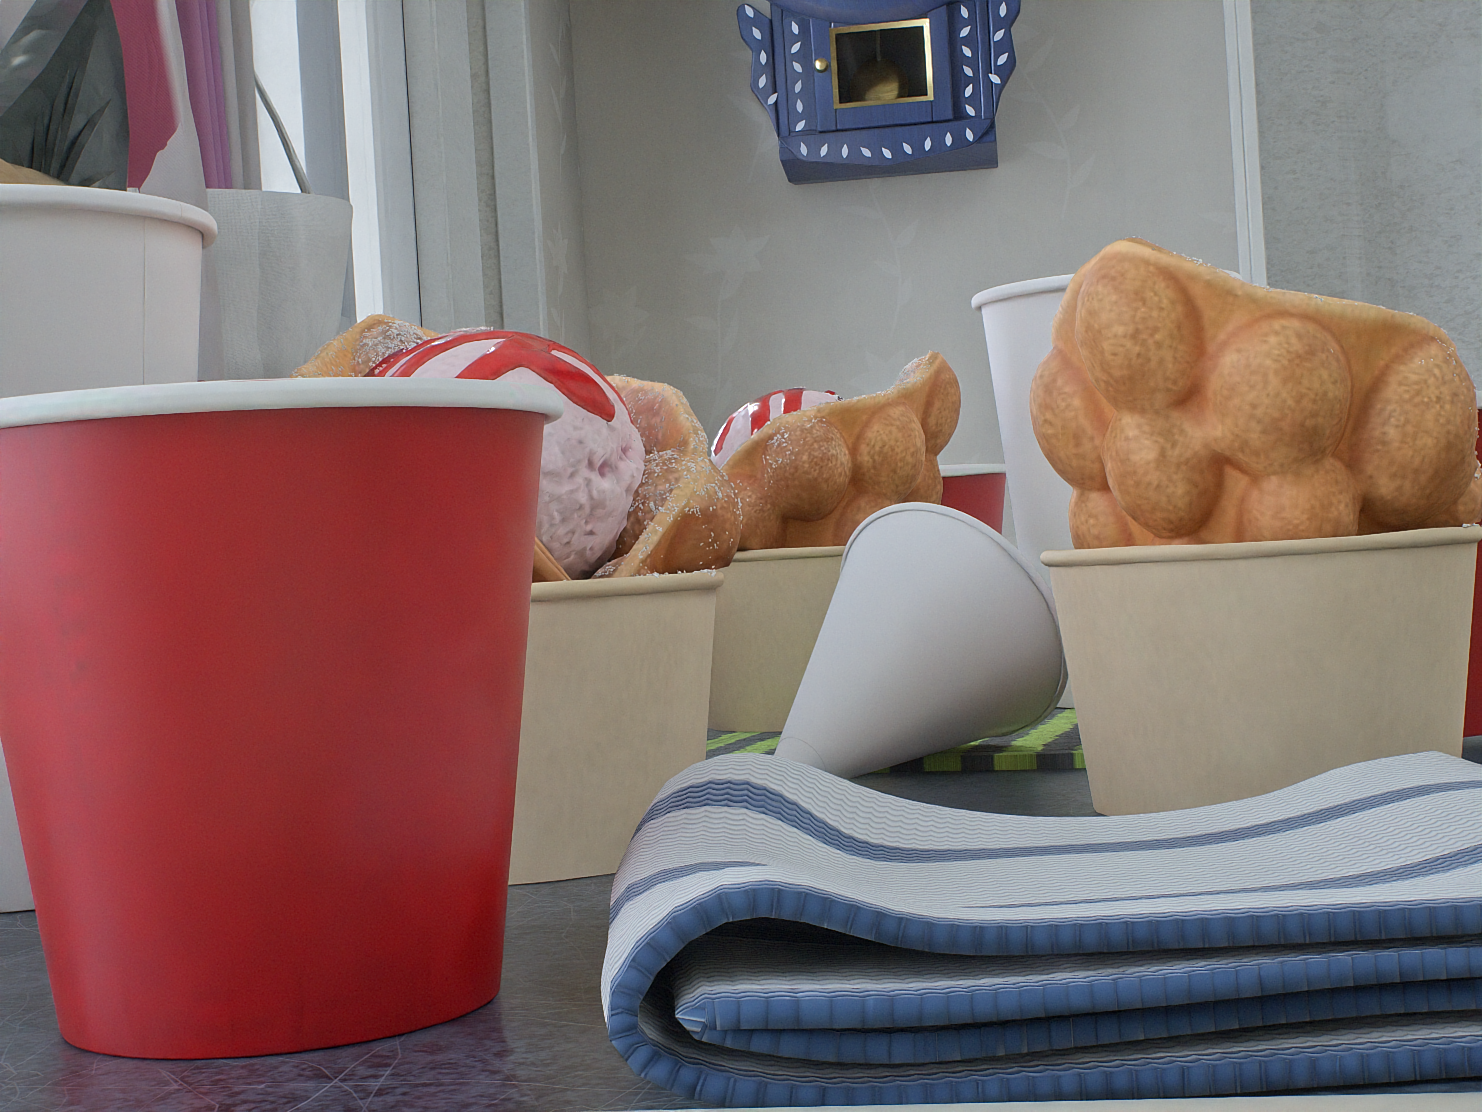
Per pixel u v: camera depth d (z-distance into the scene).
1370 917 0.224
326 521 0.260
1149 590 0.418
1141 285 0.411
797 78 1.994
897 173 2.053
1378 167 2.225
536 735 0.394
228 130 0.835
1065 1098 0.218
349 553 0.261
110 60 0.677
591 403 0.413
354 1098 0.241
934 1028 0.220
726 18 2.130
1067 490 0.663
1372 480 0.418
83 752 0.263
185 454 0.254
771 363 2.126
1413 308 2.218
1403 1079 0.219
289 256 0.843
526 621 0.295
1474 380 2.210
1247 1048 0.225
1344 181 2.225
